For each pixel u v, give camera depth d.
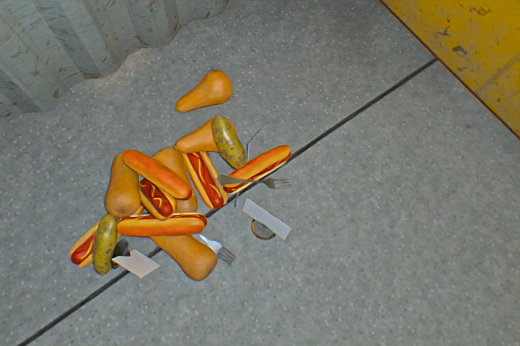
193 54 0.951
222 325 0.758
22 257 0.795
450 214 0.832
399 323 0.763
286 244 0.807
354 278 0.788
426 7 0.907
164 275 0.786
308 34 0.974
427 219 0.828
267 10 0.995
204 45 0.960
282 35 0.972
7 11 0.658
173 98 0.912
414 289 0.783
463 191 0.849
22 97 0.806
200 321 0.760
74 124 0.888
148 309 0.766
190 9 0.915
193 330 0.755
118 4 0.781
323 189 0.846
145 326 0.756
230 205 0.832
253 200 0.836
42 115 0.895
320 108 0.908
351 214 0.829
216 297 0.774
